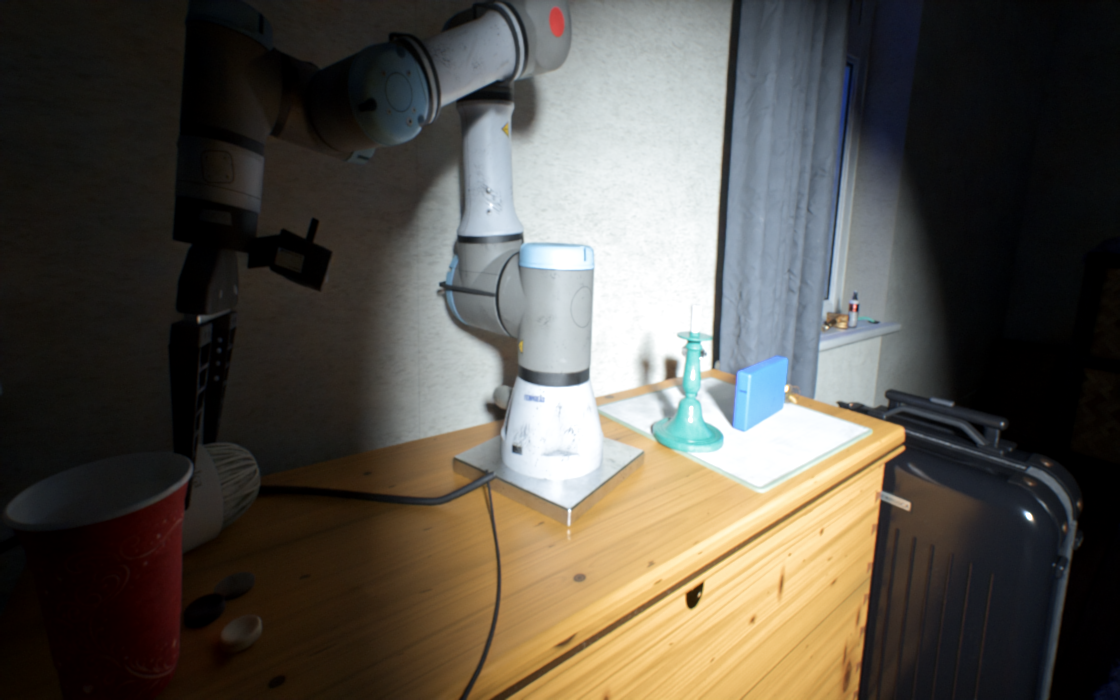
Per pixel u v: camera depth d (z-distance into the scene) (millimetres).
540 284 548
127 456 333
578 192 865
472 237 621
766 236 1032
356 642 356
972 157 2150
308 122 463
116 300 514
